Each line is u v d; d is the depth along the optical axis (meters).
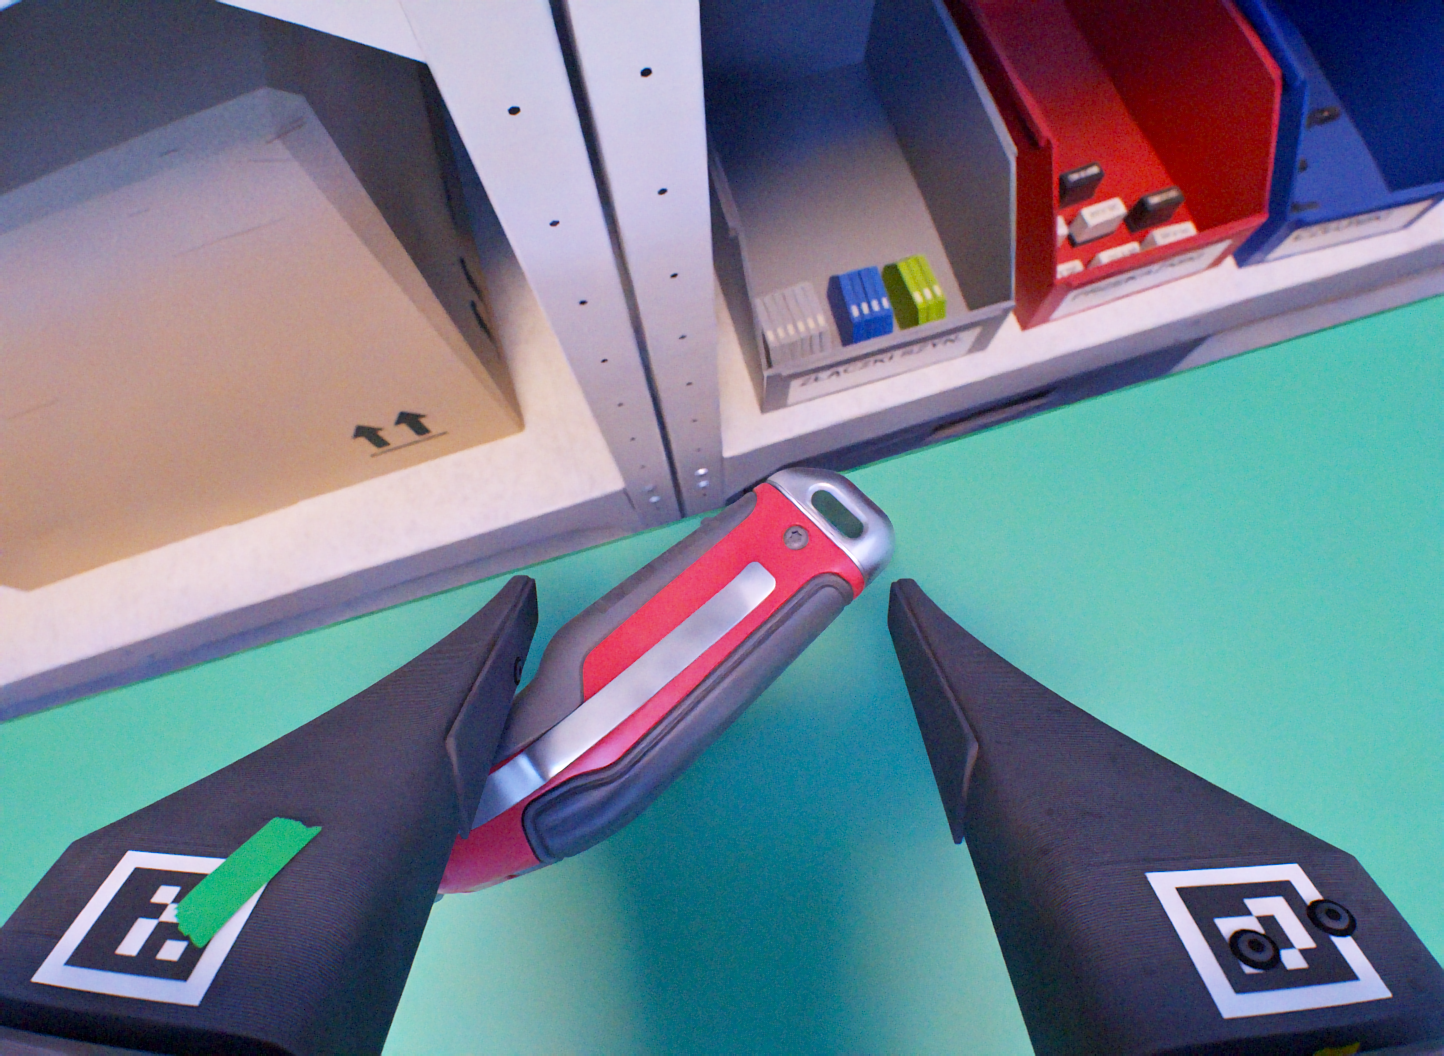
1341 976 0.073
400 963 0.094
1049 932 0.086
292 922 0.081
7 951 0.074
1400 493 0.227
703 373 0.396
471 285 0.494
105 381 0.342
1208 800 0.098
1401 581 0.221
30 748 0.222
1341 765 0.210
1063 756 0.108
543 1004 0.203
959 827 0.118
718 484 0.583
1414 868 0.202
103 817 0.217
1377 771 0.209
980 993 0.201
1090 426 0.234
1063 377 0.592
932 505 0.231
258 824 0.093
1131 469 0.231
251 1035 0.069
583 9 0.184
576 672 0.152
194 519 0.502
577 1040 0.201
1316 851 0.088
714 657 0.151
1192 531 0.226
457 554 0.552
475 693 0.124
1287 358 0.238
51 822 0.217
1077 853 0.091
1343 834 0.205
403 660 0.225
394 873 0.094
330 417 0.438
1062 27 0.595
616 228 0.301
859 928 0.205
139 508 0.463
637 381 0.382
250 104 0.249
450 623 0.227
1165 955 0.077
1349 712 0.213
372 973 0.086
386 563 0.523
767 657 0.152
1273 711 0.214
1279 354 0.238
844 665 0.221
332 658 0.226
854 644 0.222
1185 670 0.218
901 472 0.233
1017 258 0.514
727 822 0.213
